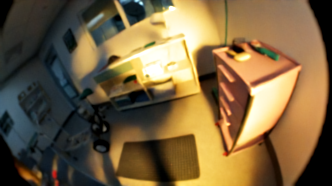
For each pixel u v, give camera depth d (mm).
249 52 452
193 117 1230
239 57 395
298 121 178
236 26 757
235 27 783
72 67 1825
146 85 1578
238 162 563
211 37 1345
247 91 297
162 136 1168
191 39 1402
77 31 1386
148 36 1434
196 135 1011
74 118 2456
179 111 1406
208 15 1176
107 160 1049
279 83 231
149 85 1597
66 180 159
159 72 1419
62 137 1797
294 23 129
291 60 220
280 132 345
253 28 520
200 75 1705
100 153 1175
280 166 207
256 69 331
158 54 1563
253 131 411
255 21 459
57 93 2336
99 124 1364
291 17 131
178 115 1354
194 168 710
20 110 828
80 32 1400
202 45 1430
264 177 282
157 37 1433
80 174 195
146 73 1437
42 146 1174
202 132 1010
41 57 1710
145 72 1455
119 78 1861
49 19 1014
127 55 1450
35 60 1561
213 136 912
